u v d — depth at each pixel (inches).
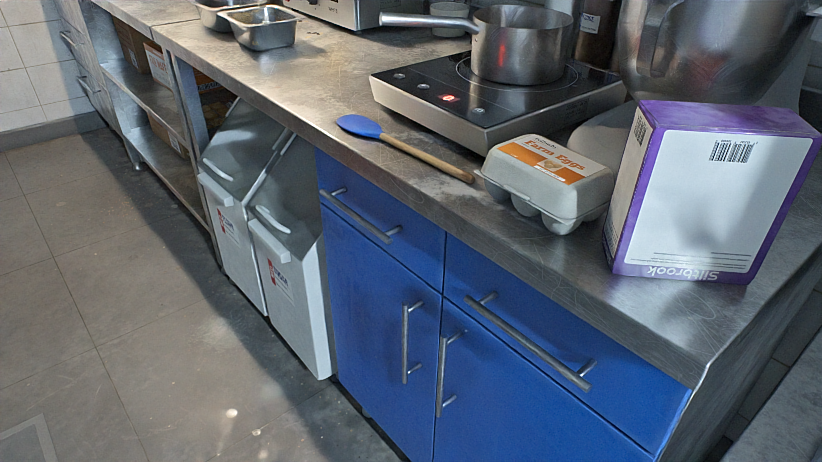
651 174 19.72
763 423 23.96
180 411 57.83
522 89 33.92
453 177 29.47
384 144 32.78
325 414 57.75
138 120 99.70
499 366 31.10
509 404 31.79
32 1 100.52
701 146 18.84
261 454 53.77
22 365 62.76
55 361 63.32
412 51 48.90
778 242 24.77
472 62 36.22
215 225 66.11
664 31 23.90
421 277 34.18
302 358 58.50
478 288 29.80
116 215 89.25
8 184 97.19
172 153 91.16
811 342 28.10
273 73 43.38
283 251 48.43
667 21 23.63
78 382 60.83
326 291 50.76
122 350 64.86
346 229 40.07
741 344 25.37
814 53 35.11
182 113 61.93
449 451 40.71
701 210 20.29
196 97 59.37
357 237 39.14
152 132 98.01
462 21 33.46
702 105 20.40
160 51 76.52
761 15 21.99
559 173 24.27
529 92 33.50
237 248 62.49
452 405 37.49
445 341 31.77
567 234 25.08
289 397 59.51
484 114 30.48
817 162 31.54
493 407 33.33
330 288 47.07
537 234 25.05
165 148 92.69
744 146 18.65
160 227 86.53
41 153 107.47
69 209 90.58
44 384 60.54
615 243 22.21
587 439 27.38
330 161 37.92
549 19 37.15
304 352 56.99
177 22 56.75
